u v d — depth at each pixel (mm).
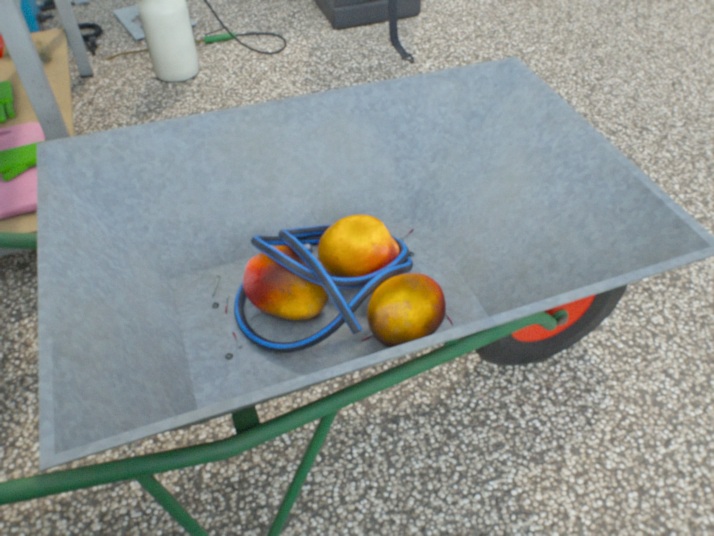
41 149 1099
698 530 1231
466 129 1299
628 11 2807
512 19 2766
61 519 1260
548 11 2816
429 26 2728
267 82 2420
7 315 1629
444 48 2591
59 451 709
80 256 987
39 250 924
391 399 1443
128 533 1240
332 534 1234
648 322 1589
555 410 1418
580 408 1421
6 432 1396
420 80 1254
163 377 978
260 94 2360
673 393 1445
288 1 2920
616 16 2774
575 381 1471
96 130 2208
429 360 1120
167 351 1034
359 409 1426
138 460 884
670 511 1257
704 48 2565
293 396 1451
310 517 1257
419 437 1376
